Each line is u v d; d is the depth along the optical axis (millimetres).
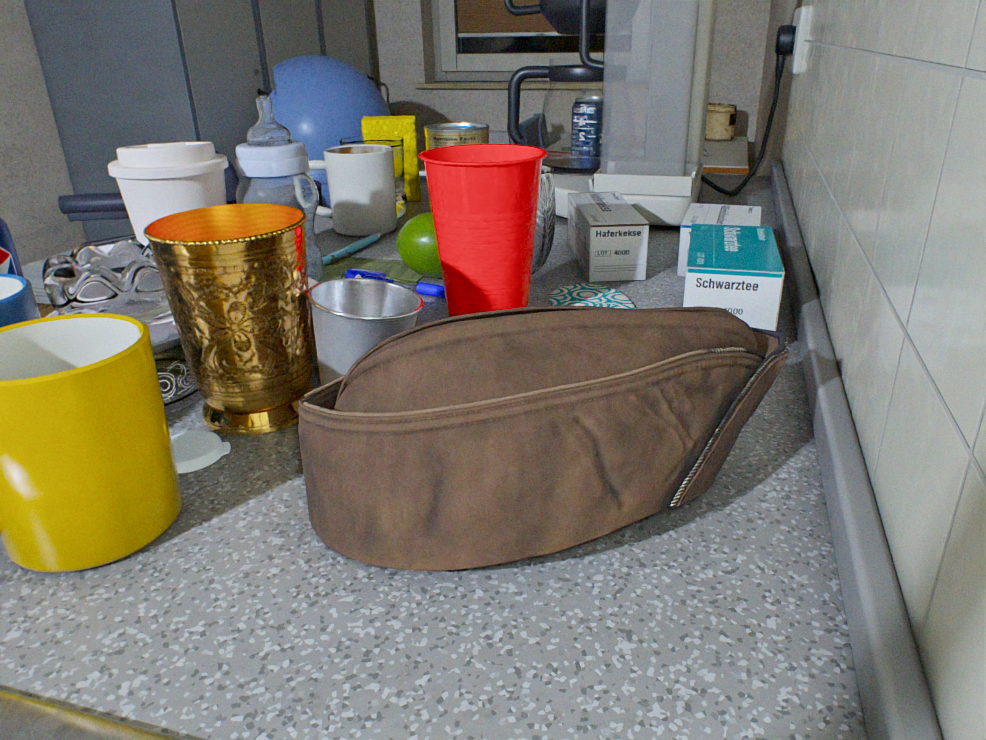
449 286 566
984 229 225
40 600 311
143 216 606
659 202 852
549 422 316
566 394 320
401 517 315
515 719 253
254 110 2413
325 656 280
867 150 433
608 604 303
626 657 278
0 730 250
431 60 3285
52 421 295
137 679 272
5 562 334
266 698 263
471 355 329
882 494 314
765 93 2317
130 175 585
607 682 267
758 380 368
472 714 256
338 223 863
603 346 335
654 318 349
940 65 295
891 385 318
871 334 368
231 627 295
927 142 302
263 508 369
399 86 3279
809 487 379
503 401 318
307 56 2166
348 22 2929
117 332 354
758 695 261
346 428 328
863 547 291
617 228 675
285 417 442
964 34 268
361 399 339
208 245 380
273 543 343
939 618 229
